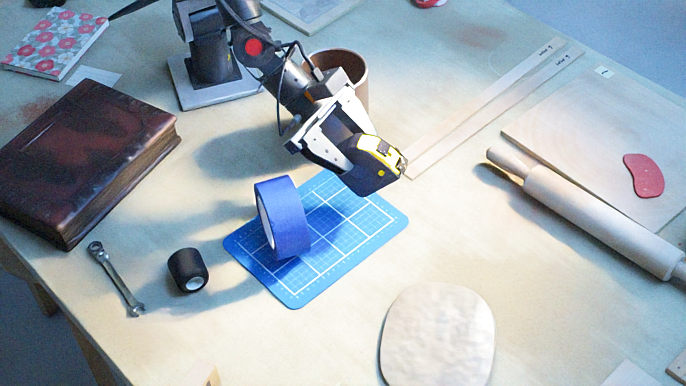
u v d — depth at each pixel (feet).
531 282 4.015
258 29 3.908
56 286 4.114
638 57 8.924
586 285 3.991
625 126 4.623
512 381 3.678
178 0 4.518
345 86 4.168
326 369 3.754
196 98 4.915
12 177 4.328
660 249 3.918
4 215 4.380
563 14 9.457
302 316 3.942
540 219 4.266
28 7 5.637
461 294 3.954
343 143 4.140
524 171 4.341
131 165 4.437
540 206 4.322
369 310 3.949
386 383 3.696
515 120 4.689
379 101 4.890
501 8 5.419
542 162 4.512
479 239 4.198
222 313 3.972
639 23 9.296
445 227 4.257
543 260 4.097
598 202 4.122
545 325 3.857
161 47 5.300
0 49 5.353
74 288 4.102
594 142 4.553
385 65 5.098
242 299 4.019
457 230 4.241
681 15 9.358
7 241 4.367
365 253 4.157
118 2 5.632
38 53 5.218
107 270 4.143
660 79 8.684
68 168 4.353
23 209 4.185
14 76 5.172
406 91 4.937
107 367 6.167
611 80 4.873
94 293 4.078
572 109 4.728
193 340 3.881
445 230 4.244
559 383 3.662
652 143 4.531
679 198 4.271
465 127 4.697
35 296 6.843
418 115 4.800
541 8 9.545
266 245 4.215
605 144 4.540
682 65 8.812
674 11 9.410
